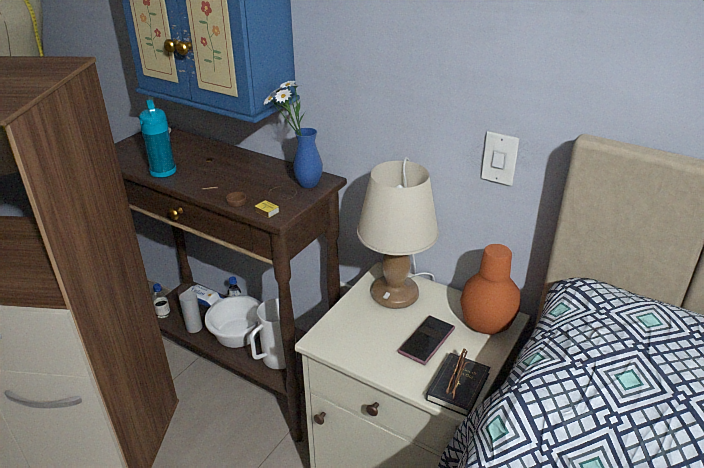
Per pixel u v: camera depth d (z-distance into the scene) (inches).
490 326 55.67
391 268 59.33
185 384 83.58
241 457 73.57
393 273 59.52
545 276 57.41
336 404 58.46
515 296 55.29
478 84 51.84
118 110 81.72
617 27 43.75
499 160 53.63
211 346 77.75
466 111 53.68
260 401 80.98
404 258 59.13
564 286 48.98
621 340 41.34
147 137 62.31
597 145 45.53
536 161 52.32
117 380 60.97
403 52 54.27
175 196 62.77
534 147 51.80
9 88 46.96
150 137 62.22
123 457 63.22
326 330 58.27
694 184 42.79
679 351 40.22
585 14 44.51
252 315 81.19
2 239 60.56
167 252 92.14
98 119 55.03
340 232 69.64
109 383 59.24
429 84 54.39
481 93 52.08
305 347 56.35
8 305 52.33
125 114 81.28
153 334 69.82
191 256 89.02
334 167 65.38
